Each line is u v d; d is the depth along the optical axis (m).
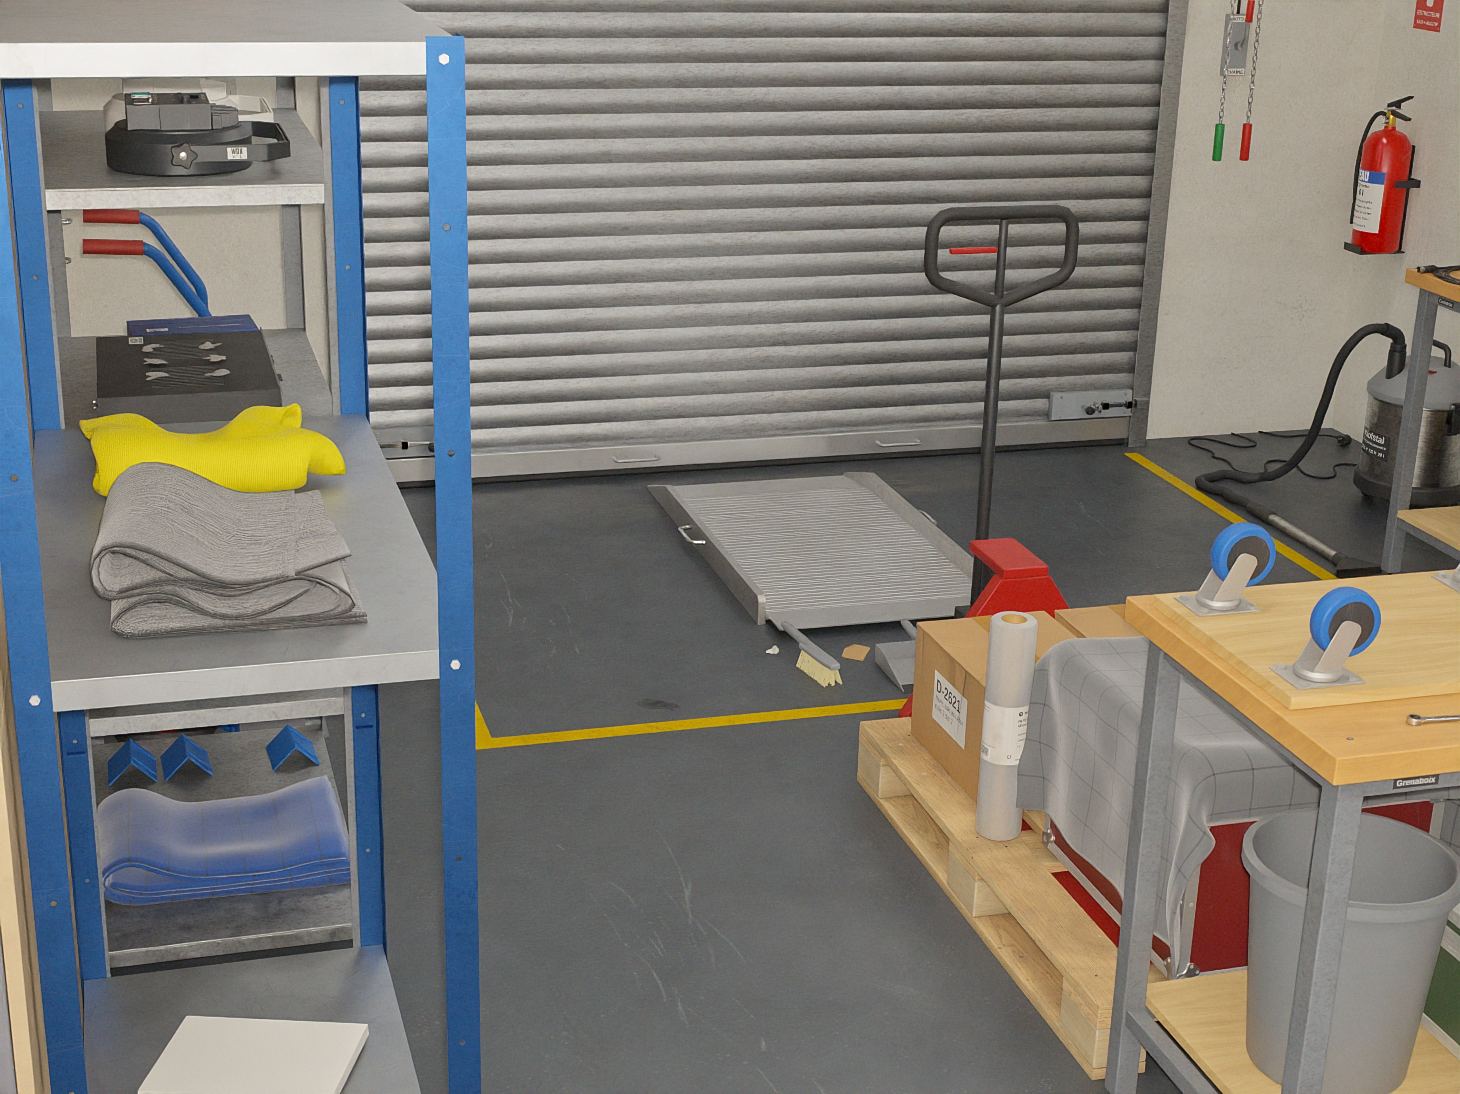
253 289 6.234
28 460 2.158
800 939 3.969
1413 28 6.846
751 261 6.590
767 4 6.332
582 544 6.071
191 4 2.448
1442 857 3.150
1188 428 7.309
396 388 6.408
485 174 6.260
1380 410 6.481
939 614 5.520
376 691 3.403
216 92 3.714
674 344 6.607
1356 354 7.295
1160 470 6.920
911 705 4.682
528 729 4.841
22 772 2.266
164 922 3.769
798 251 6.628
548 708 4.957
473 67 6.152
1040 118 6.706
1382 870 3.252
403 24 2.292
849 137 6.553
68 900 2.330
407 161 6.181
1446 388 6.381
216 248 6.164
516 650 5.293
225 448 2.824
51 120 3.903
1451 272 5.655
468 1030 2.531
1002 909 4.032
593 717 4.915
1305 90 7.005
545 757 4.701
